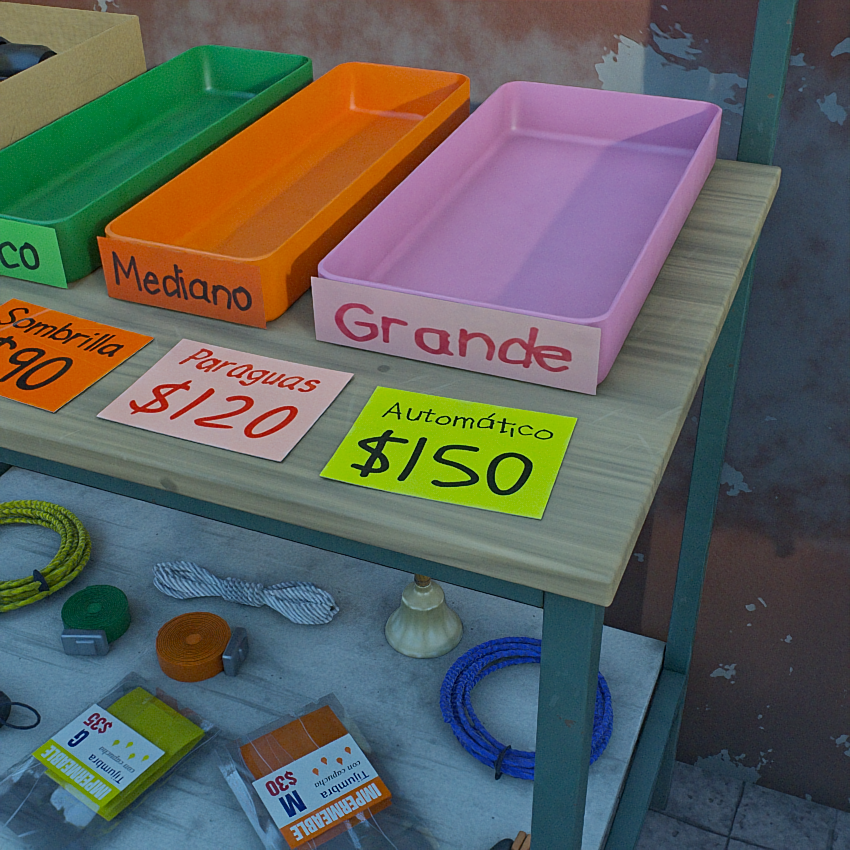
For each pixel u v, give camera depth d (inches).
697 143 34.39
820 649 47.38
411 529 21.03
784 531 44.92
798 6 34.51
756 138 34.14
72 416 24.14
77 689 46.10
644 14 36.37
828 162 36.64
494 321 24.24
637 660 46.81
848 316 39.16
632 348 25.94
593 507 21.39
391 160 31.31
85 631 47.13
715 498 41.80
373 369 25.42
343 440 23.19
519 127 36.23
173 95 38.31
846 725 49.05
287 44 41.81
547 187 32.96
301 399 24.44
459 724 43.41
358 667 46.78
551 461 22.51
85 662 47.28
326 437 23.36
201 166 30.76
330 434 23.44
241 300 26.63
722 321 27.58
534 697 45.32
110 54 37.60
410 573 51.31
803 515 44.18
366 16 40.04
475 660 45.97
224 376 25.26
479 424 23.59
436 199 31.72
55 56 35.17
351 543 22.67
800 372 40.98
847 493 42.91
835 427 41.62
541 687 22.80
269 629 48.63
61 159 33.87
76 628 47.56
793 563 45.57
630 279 24.94
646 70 37.30
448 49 39.53
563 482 22.01
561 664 22.23
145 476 23.07
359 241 27.42
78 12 39.29
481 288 28.12
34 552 52.92
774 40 32.47
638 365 25.36
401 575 51.20
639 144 35.05
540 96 35.45
